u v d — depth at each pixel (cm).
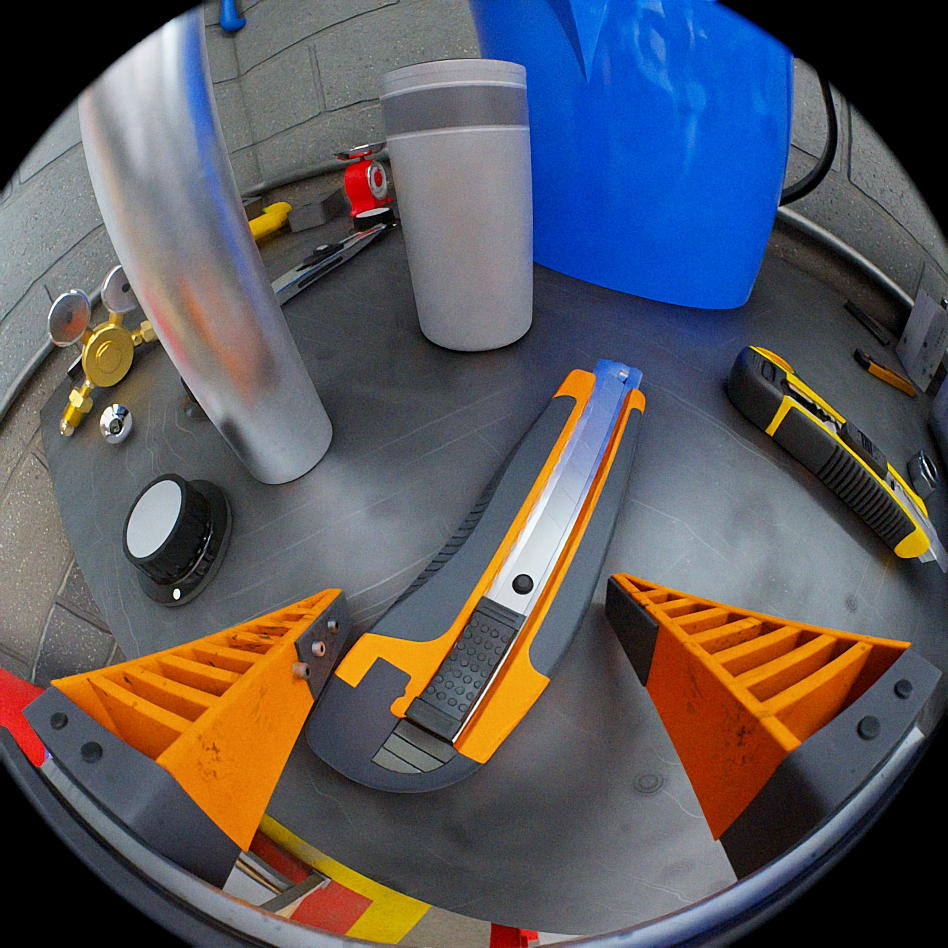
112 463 15.7
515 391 14.9
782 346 16.4
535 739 7.7
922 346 11.5
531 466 10.8
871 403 13.2
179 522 10.2
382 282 22.5
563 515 10.5
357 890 51.9
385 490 12.7
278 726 5.1
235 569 11.3
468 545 9.6
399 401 15.2
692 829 5.0
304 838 5.9
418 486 12.6
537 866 5.3
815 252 24.3
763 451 12.1
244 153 43.1
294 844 61.3
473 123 8.0
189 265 6.2
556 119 12.4
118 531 12.6
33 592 27.9
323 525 12.0
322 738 6.8
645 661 6.3
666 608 6.6
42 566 30.7
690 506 11.1
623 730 7.5
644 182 13.0
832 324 19.1
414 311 19.5
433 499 12.3
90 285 29.6
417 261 13.5
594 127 11.6
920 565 6.5
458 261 12.7
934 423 9.9
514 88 7.2
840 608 7.6
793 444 11.2
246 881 37.5
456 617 8.5
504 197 10.7
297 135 40.9
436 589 8.9
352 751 6.6
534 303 19.0
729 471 11.7
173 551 10.0
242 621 10.1
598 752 7.3
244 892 34.0
